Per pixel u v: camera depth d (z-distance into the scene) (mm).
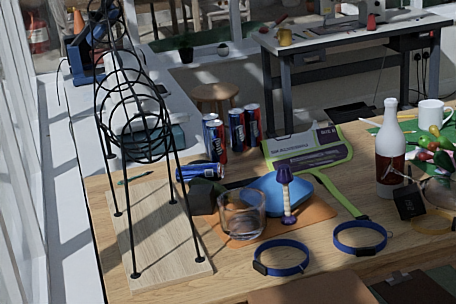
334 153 2053
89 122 2836
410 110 2332
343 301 1283
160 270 1517
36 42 7338
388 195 1748
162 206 1808
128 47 2720
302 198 1740
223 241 1640
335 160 2005
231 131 2104
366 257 1515
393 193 1652
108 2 3345
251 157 2094
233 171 2011
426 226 1612
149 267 1533
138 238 1661
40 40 7347
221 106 4250
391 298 2365
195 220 1753
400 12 4330
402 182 1743
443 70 4871
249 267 1524
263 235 1642
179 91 3112
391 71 4741
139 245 1629
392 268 1632
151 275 1502
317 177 1893
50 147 3142
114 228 1724
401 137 1684
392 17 4223
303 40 3910
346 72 4452
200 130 2620
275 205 1765
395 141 1677
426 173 1873
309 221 1683
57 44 7763
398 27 3973
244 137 2112
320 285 1338
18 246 2310
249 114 2101
